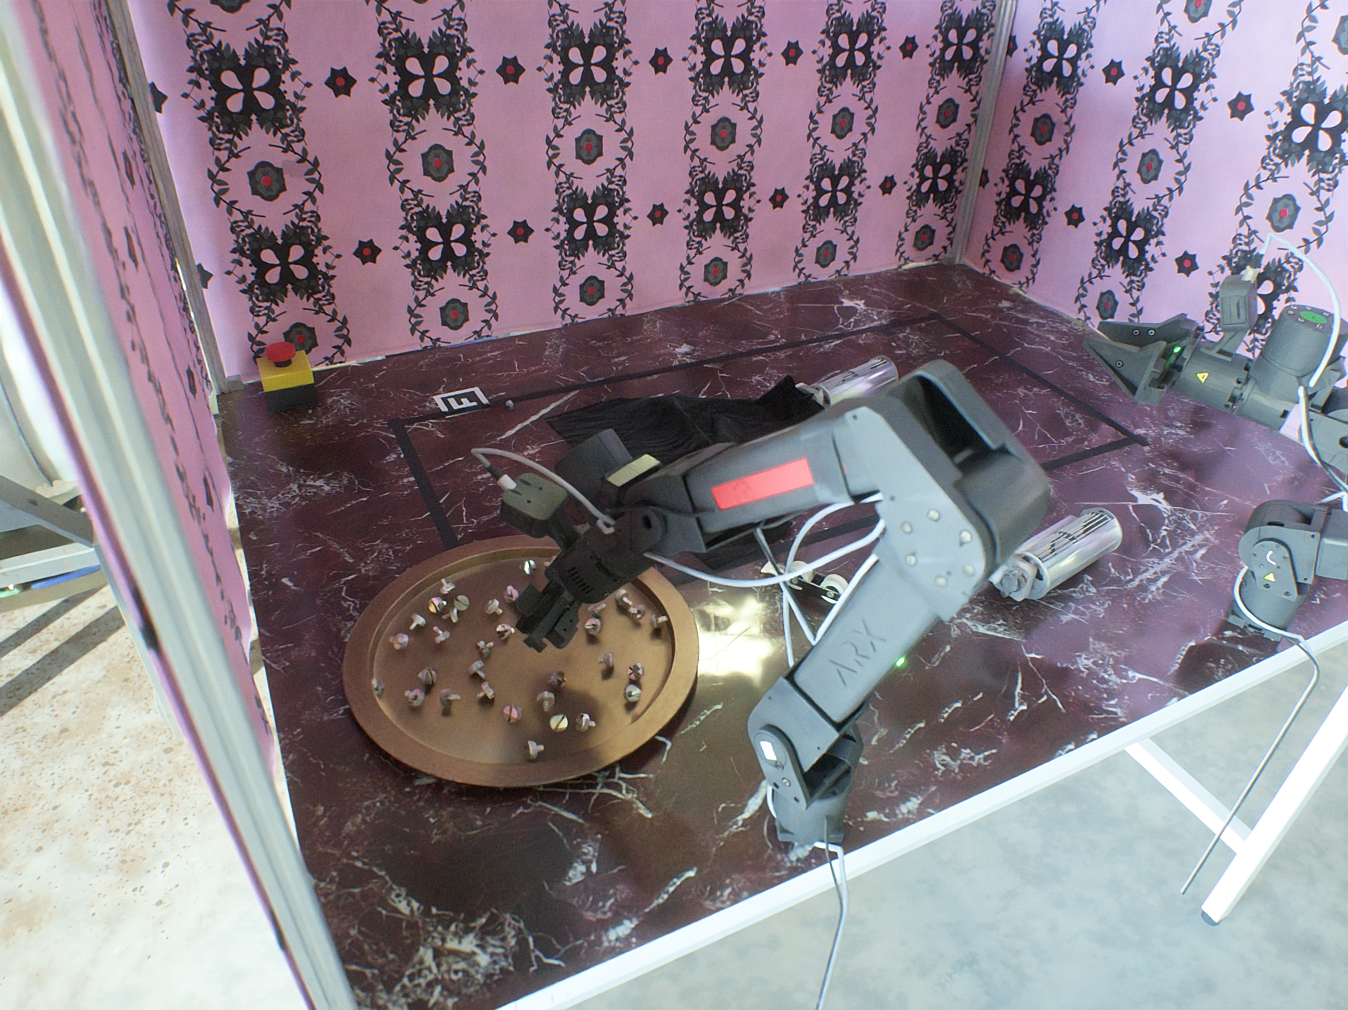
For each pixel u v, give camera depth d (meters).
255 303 1.320
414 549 1.064
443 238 1.390
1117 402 1.401
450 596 0.996
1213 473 1.246
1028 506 0.526
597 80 1.367
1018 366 1.487
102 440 0.319
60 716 1.931
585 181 1.445
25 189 0.273
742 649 0.948
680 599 0.982
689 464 0.679
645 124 1.430
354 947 0.680
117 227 0.683
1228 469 1.255
